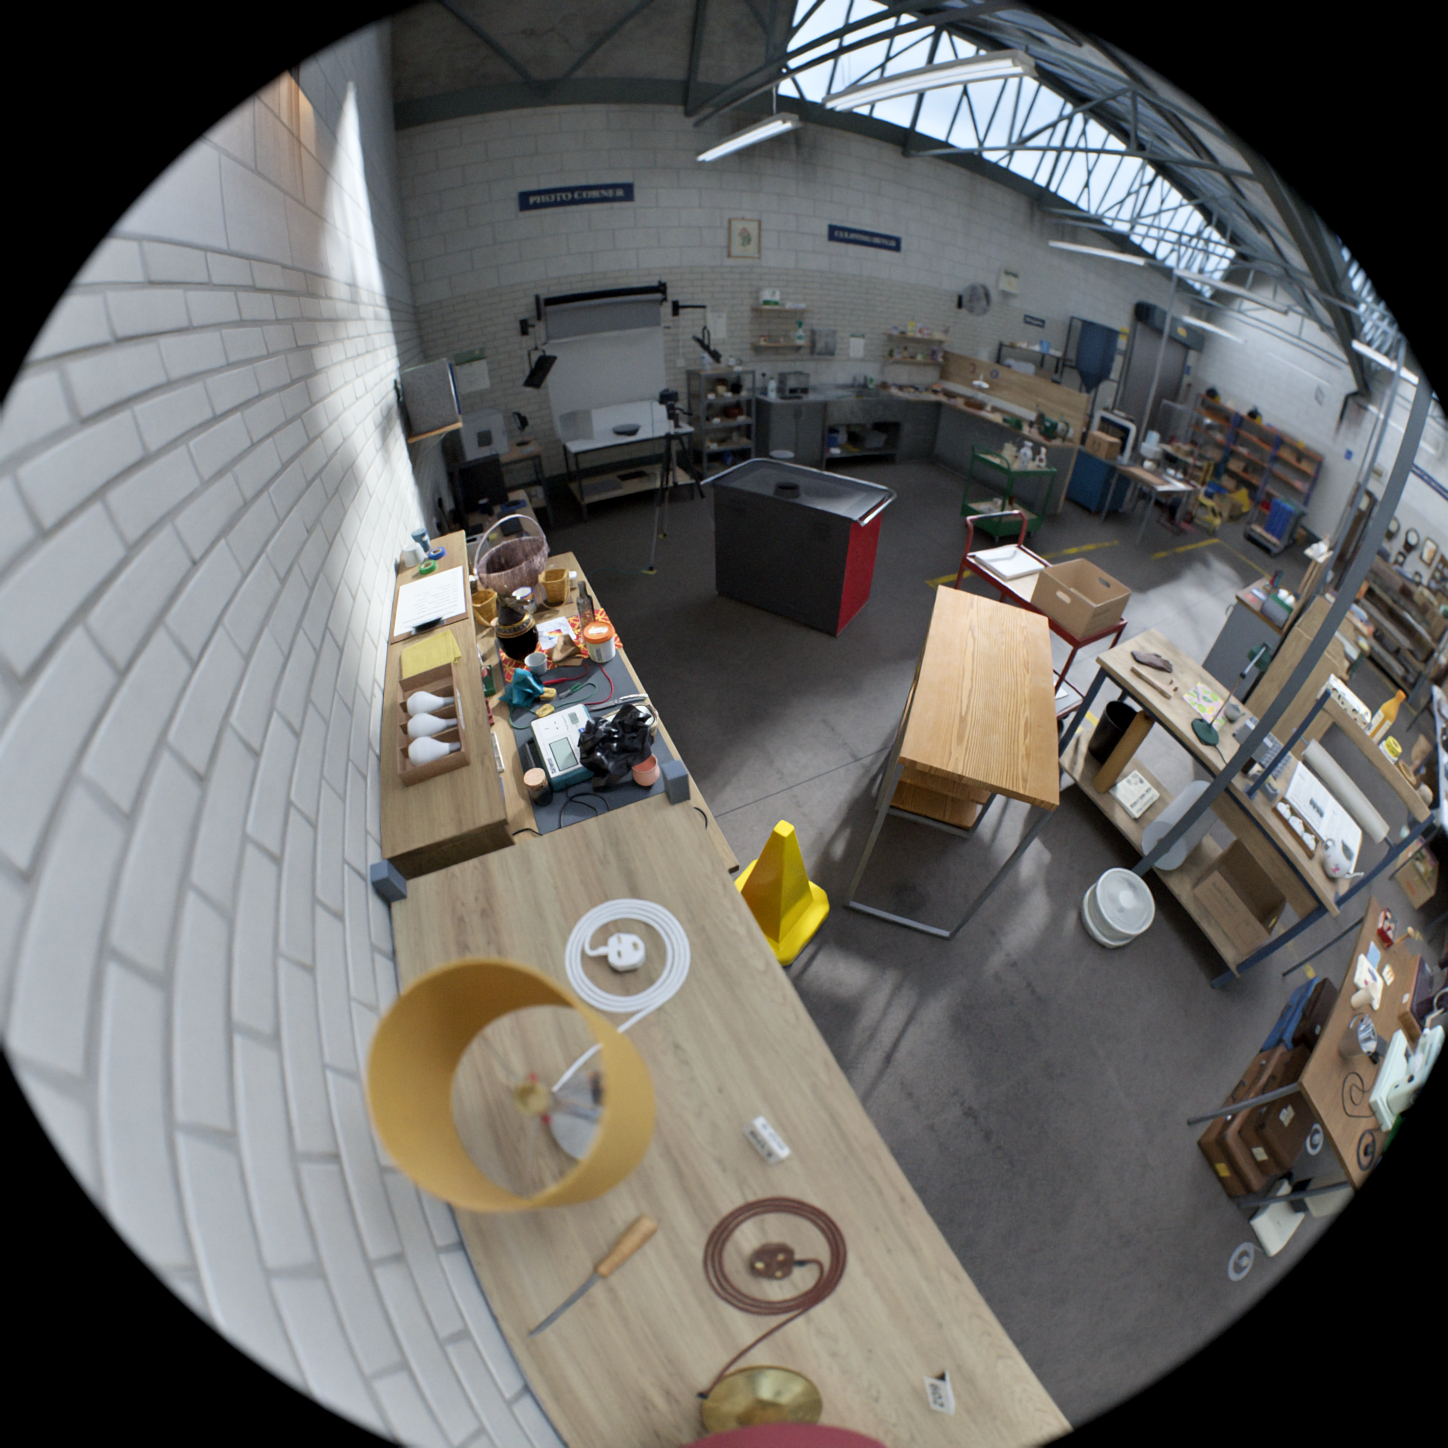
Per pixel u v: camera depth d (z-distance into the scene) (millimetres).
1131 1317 707
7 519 114
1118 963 1846
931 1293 361
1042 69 2041
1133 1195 1111
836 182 3729
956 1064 1660
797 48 1460
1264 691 2444
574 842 847
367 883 719
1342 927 1616
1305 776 1428
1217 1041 1463
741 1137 535
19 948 99
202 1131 188
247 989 333
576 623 2084
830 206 3944
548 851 834
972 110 2809
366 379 1408
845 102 1626
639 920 752
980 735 1516
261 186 394
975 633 1881
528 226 3220
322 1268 200
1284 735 2340
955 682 1685
